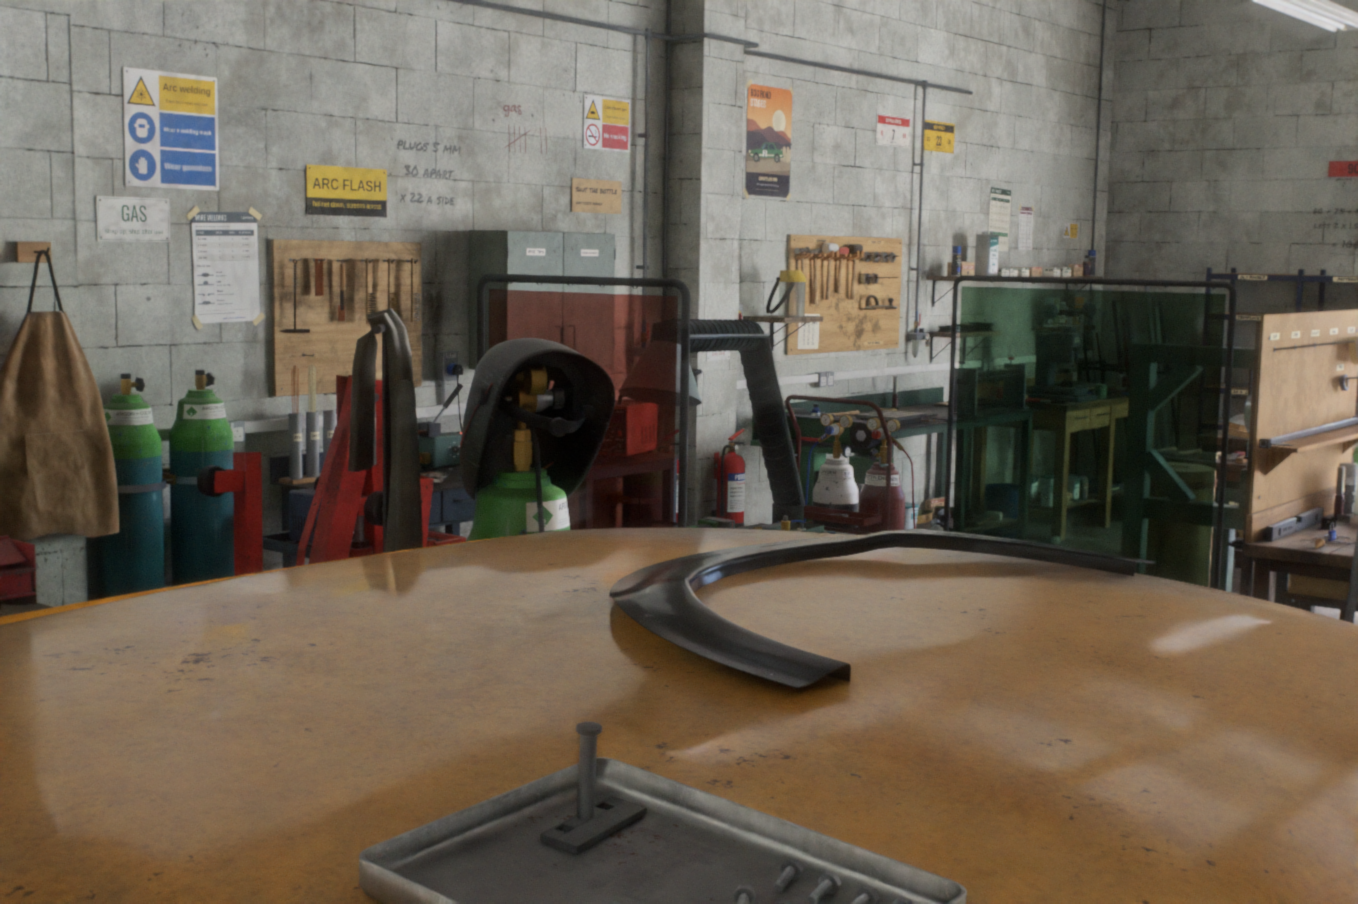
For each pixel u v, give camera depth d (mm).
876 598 1561
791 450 6125
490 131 7309
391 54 6815
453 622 1425
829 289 9469
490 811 933
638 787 990
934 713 1188
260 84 6316
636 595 1446
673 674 1261
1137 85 12257
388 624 1420
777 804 1002
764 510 9259
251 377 6408
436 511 6414
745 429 9042
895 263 10089
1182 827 1012
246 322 6365
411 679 1242
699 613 1376
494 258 7165
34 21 5343
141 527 5758
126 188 5902
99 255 5842
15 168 5337
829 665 1244
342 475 4497
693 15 8125
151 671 1278
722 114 8270
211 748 1085
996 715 1192
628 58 7991
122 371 5957
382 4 6752
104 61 5788
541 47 7509
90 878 879
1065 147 11841
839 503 7255
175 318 6113
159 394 6088
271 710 1166
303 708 1170
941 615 1495
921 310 10433
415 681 1237
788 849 922
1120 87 12340
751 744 1104
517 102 7420
